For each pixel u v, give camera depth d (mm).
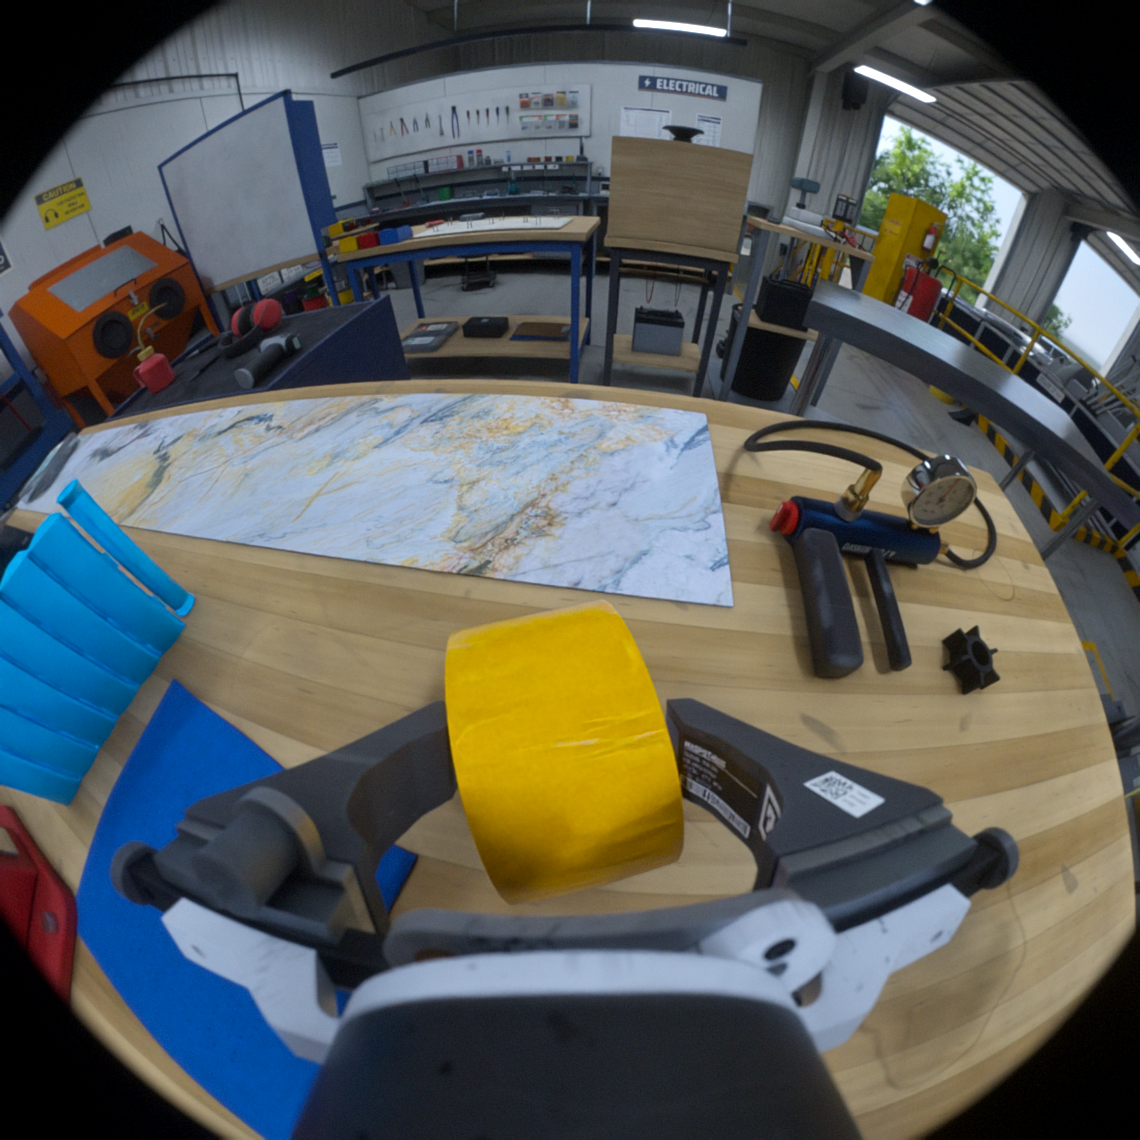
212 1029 78
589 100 2377
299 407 417
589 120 2564
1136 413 833
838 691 221
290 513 306
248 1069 68
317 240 1391
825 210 4640
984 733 191
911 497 230
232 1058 70
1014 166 2178
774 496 325
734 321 1883
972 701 207
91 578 152
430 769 101
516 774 99
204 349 713
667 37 2770
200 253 1322
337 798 66
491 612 256
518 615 255
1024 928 99
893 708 211
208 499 322
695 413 392
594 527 295
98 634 162
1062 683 202
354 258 1494
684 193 1192
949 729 197
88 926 84
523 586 268
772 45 2477
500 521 298
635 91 2255
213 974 101
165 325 1274
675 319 1821
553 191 3282
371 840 74
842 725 208
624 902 157
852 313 879
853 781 67
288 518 302
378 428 377
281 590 262
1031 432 592
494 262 4045
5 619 92
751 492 326
